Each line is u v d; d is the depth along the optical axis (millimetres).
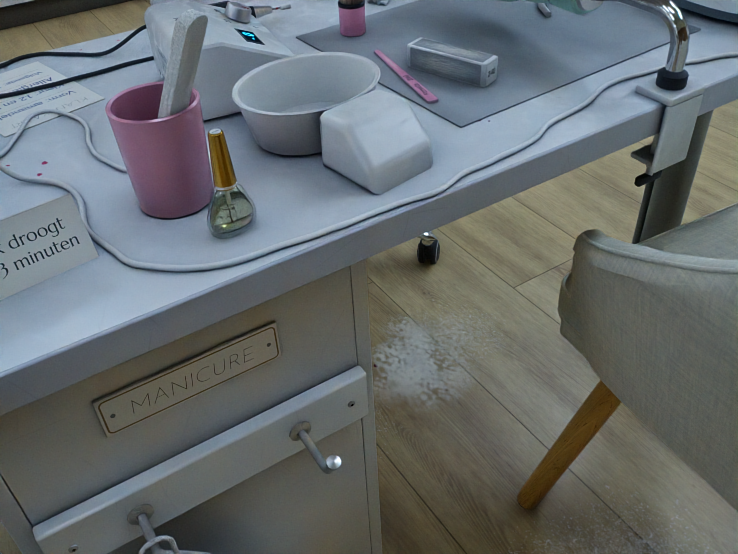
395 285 1662
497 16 861
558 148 621
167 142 514
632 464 1261
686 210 1848
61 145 658
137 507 583
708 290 593
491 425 1340
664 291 652
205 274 503
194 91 535
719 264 595
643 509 1193
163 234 543
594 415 1024
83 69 791
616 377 850
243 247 526
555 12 864
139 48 832
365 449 758
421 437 1324
